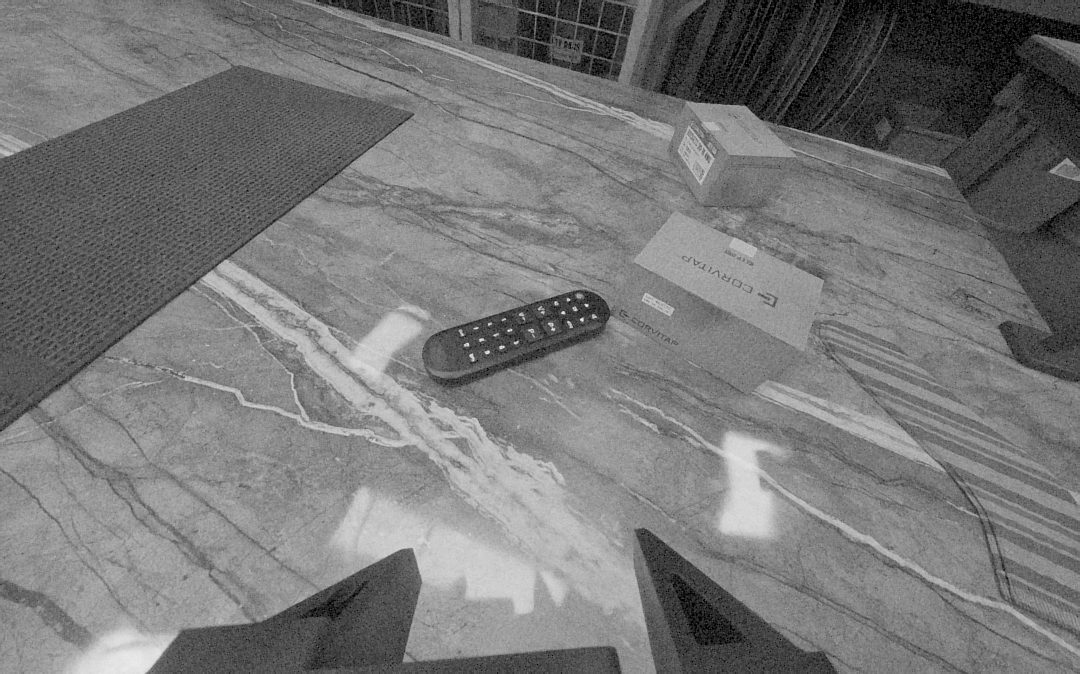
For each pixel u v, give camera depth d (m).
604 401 0.319
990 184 1.898
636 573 0.117
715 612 0.091
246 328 0.325
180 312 0.328
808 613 0.242
